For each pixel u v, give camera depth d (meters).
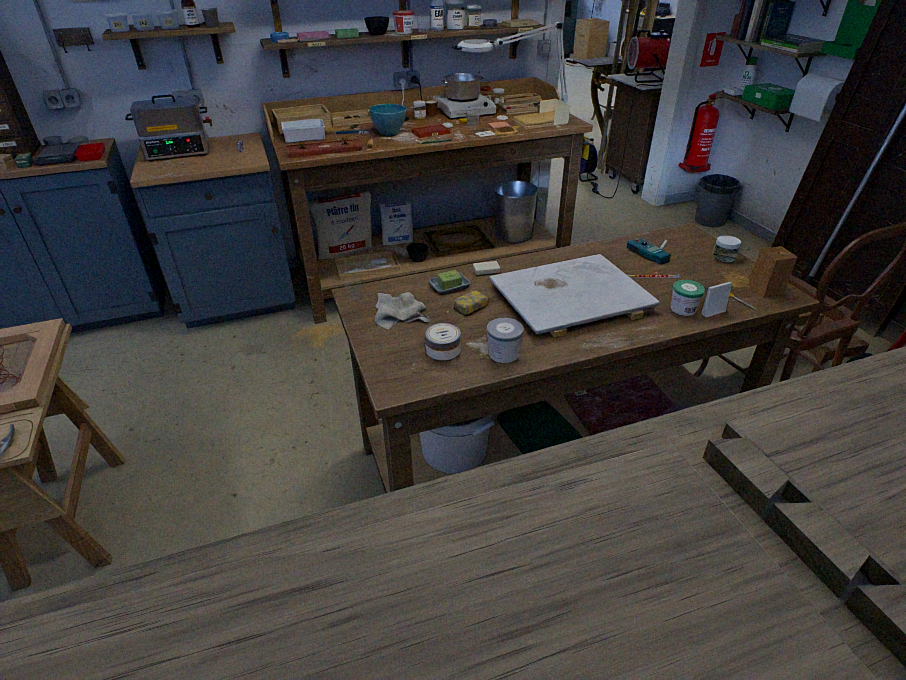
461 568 0.197
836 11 3.161
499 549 0.203
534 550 0.202
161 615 0.185
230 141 3.020
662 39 4.059
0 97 2.536
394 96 3.272
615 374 1.827
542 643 0.176
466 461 2.063
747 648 0.175
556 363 1.663
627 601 0.187
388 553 0.202
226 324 3.165
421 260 3.335
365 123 3.087
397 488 1.758
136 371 2.843
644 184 4.441
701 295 1.806
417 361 1.676
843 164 3.125
